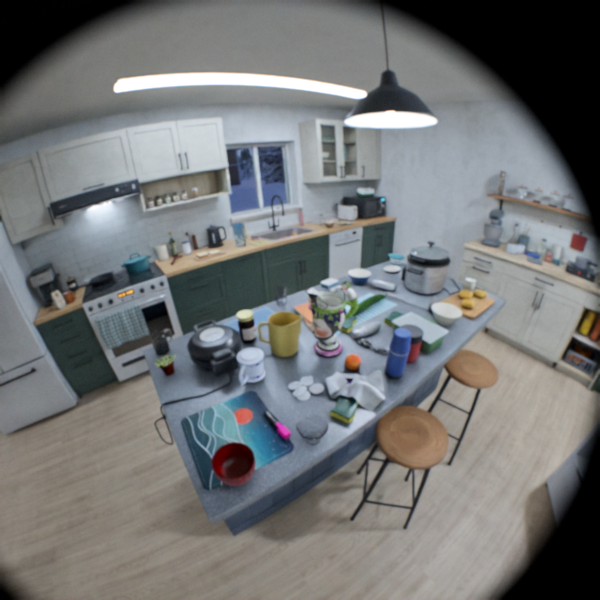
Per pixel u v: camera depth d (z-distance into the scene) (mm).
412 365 951
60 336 2035
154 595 1021
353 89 2011
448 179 2574
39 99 1107
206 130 2135
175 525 1359
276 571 1109
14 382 1833
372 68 1489
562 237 1695
